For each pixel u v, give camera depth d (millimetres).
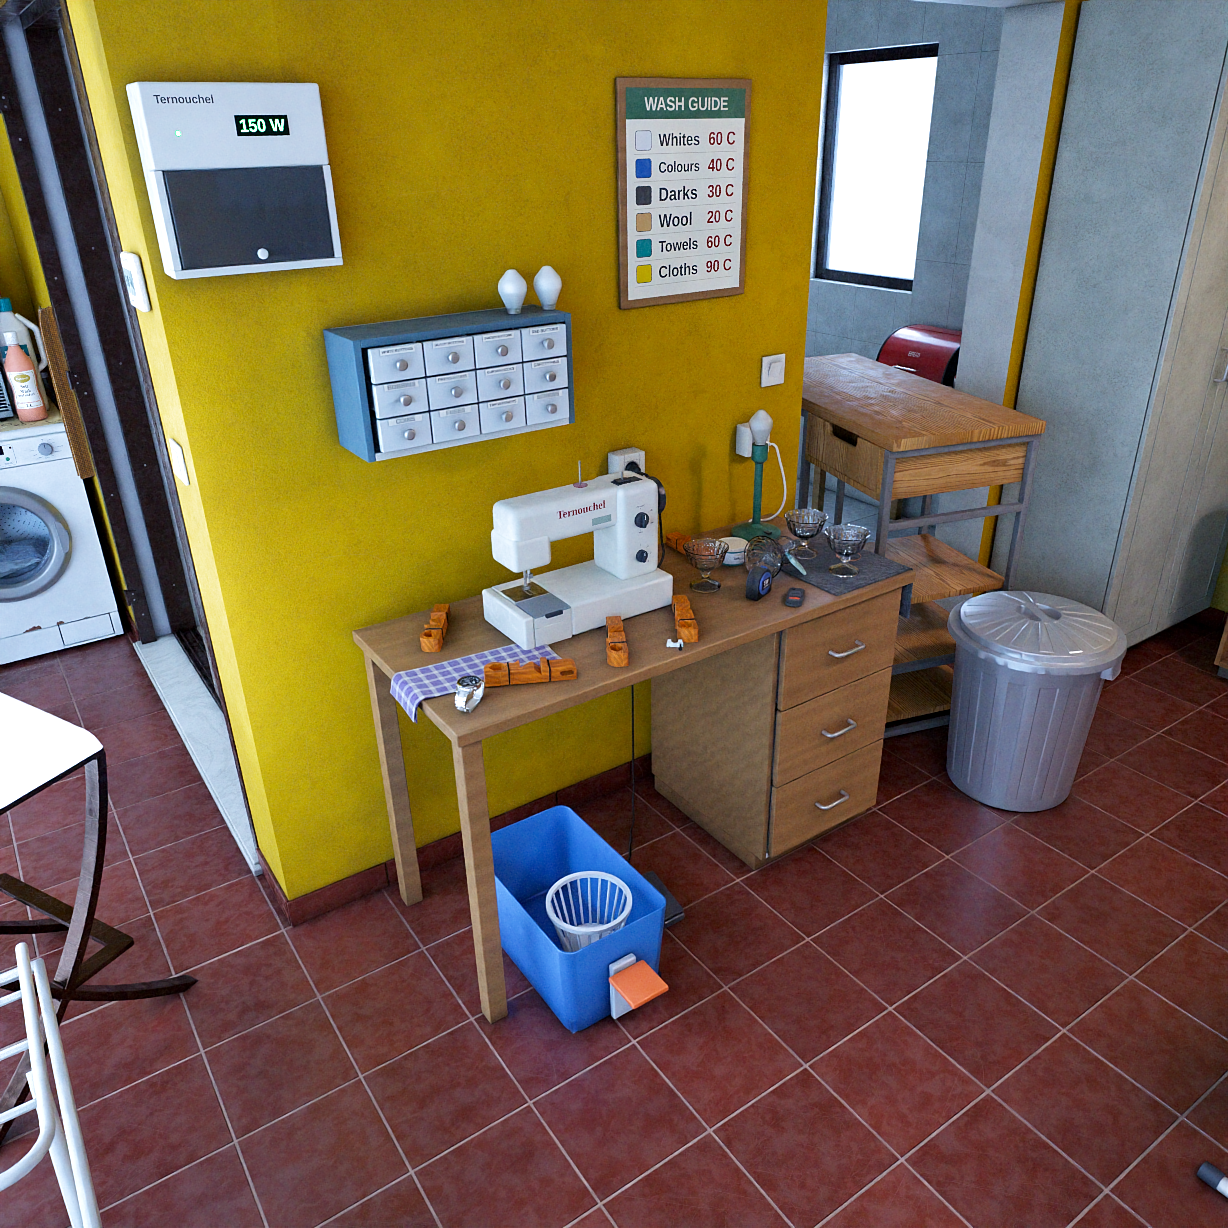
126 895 2520
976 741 2729
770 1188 1792
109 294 3250
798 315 2639
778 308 2590
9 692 3466
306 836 2347
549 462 2356
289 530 2050
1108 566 3204
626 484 2123
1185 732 3107
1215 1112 1911
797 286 2600
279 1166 1846
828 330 4963
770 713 2325
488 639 2113
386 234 1945
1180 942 2311
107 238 3216
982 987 2202
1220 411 3202
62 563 3579
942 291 4350
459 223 2020
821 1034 2095
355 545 2148
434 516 2232
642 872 2565
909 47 4228
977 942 2323
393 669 2001
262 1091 1993
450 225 2011
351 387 1891
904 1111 1927
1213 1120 1896
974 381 3367
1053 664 2505
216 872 2594
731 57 2240
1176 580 3473
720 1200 1773
